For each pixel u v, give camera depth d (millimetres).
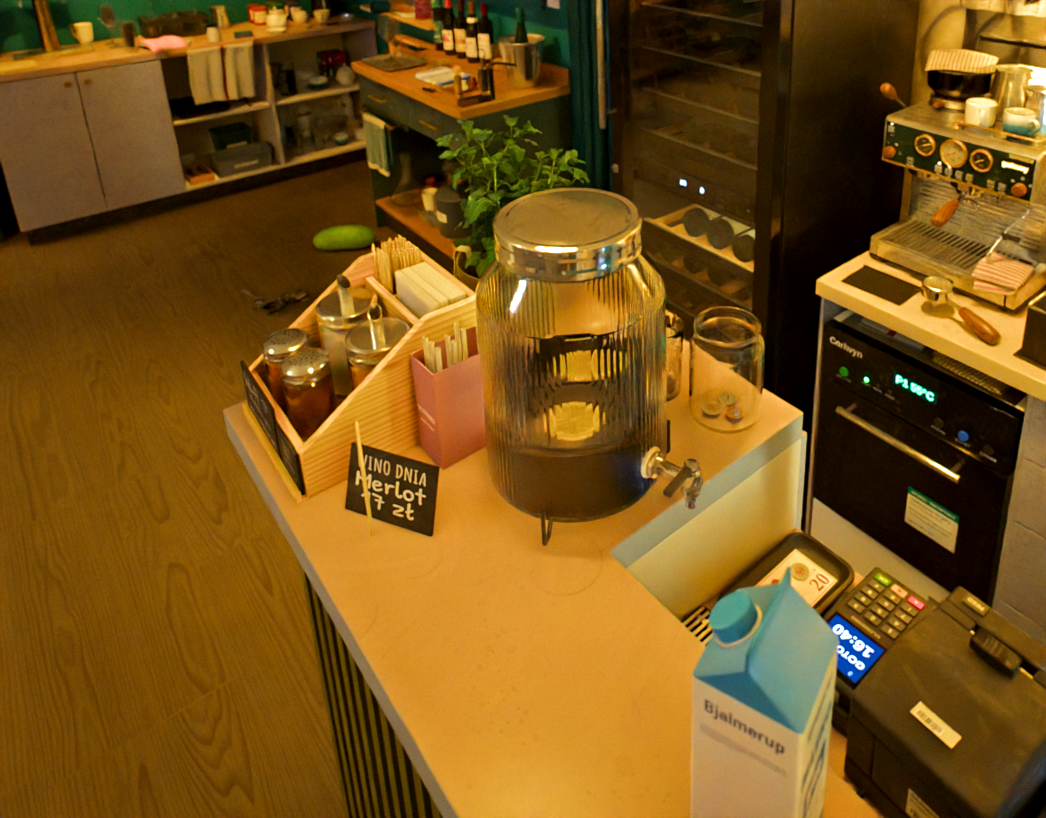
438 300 944
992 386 1643
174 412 2816
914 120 1799
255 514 2371
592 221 785
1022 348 1549
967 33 2068
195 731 1780
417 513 822
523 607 740
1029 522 1589
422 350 914
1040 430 1529
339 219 4319
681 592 903
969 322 1621
